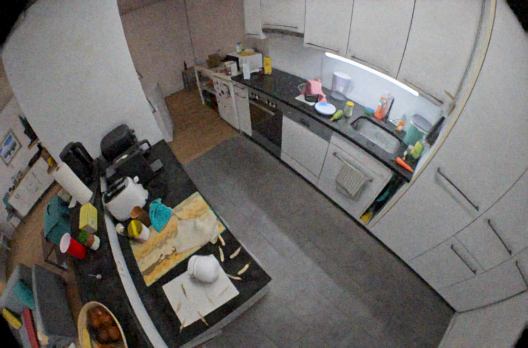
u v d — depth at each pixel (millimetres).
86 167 739
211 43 2774
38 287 567
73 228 579
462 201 689
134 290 603
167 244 777
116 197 740
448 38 437
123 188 799
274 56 1987
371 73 1266
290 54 1798
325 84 1727
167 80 3499
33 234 1386
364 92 1439
